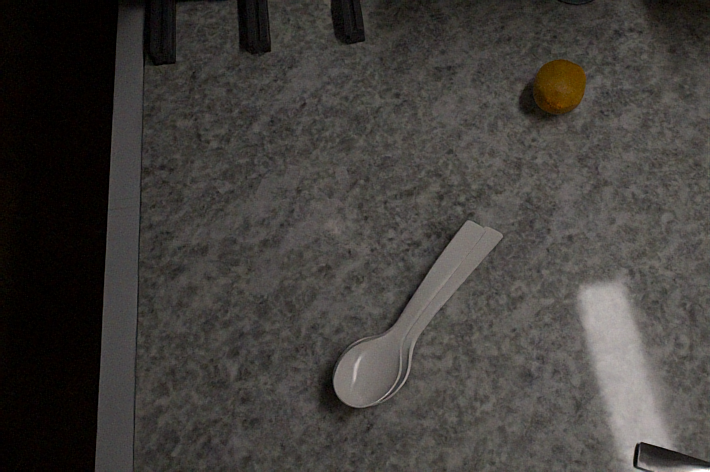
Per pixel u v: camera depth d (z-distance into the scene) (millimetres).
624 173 581
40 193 1490
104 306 536
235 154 591
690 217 562
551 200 570
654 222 560
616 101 613
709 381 504
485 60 634
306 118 607
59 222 1459
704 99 613
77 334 1352
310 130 602
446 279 514
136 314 533
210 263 547
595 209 566
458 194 573
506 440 487
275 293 536
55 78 1625
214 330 523
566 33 647
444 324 524
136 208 573
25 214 1468
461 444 486
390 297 534
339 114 609
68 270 1411
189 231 560
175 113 610
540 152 590
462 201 570
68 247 1434
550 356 513
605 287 536
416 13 659
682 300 531
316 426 492
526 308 529
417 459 482
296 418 494
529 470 478
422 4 664
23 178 1507
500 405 497
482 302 532
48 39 1676
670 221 561
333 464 481
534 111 609
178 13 661
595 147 592
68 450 1257
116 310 534
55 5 1724
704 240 553
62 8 1719
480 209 567
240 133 601
